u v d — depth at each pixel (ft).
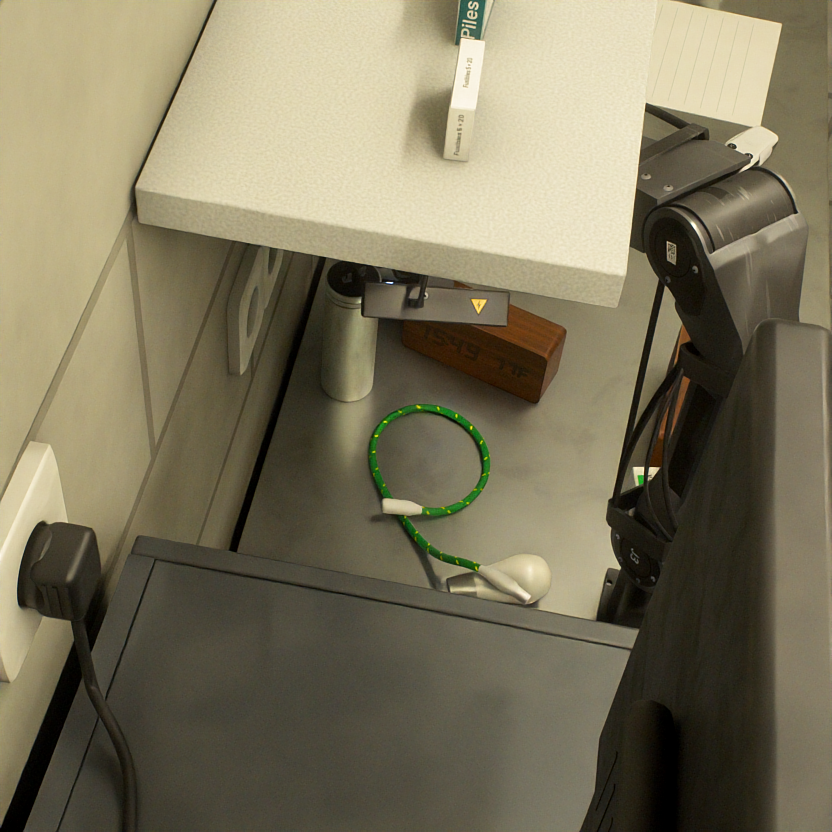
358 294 4.024
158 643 2.485
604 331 4.656
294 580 2.589
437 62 2.688
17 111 1.848
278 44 2.684
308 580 2.590
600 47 2.756
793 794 1.048
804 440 1.265
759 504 1.222
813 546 1.192
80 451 2.403
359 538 4.054
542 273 2.389
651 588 3.597
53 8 1.917
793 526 1.203
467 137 2.470
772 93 5.531
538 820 2.333
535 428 4.368
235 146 2.490
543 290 2.419
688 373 3.124
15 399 2.031
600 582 4.023
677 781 1.349
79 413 2.356
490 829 2.316
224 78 2.607
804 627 1.140
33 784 2.510
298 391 4.389
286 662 2.480
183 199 2.403
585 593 3.996
